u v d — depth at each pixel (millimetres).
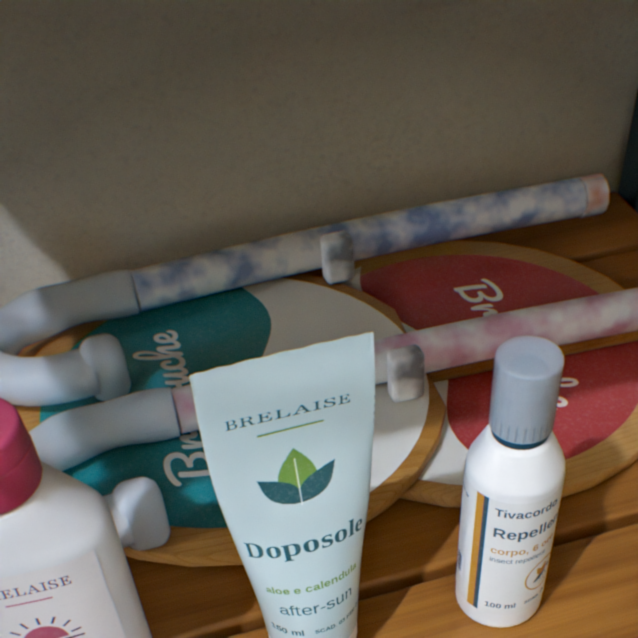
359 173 625
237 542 371
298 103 579
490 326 520
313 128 593
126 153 568
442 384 543
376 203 645
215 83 555
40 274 605
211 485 480
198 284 564
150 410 481
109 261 614
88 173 569
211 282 566
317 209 634
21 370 494
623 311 532
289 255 575
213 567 474
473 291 599
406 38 571
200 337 556
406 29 568
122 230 601
